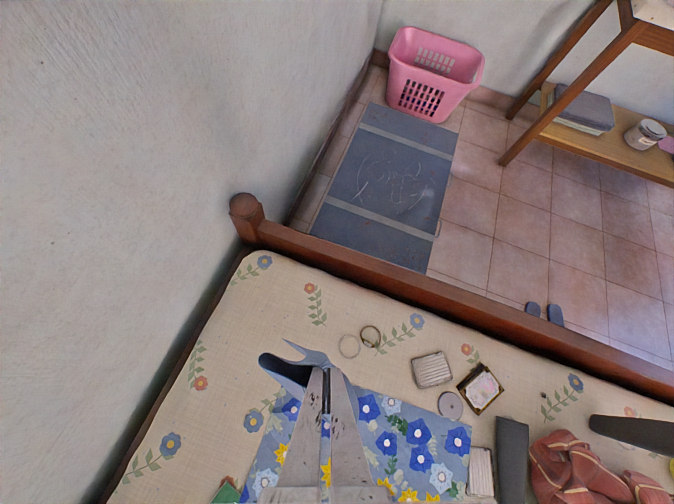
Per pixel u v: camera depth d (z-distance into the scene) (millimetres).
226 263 799
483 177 1598
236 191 693
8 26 216
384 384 631
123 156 354
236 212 642
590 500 510
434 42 1601
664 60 1382
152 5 319
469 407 633
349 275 770
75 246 337
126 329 484
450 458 586
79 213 326
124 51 308
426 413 615
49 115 263
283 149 904
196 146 483
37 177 272
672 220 1638
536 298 1335
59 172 289
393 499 548
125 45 306
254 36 527
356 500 96
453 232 1428
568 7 1339
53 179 286
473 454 588
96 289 390
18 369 325
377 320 685
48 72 250
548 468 578
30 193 271
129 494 511
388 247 994
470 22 1516
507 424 585
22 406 347
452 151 1214
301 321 663
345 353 647
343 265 720
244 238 776
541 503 537
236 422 570
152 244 468
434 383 636
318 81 991
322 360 193
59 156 284
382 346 663
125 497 509
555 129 1432
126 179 371
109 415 528
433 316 721
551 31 1434
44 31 238
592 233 1530
